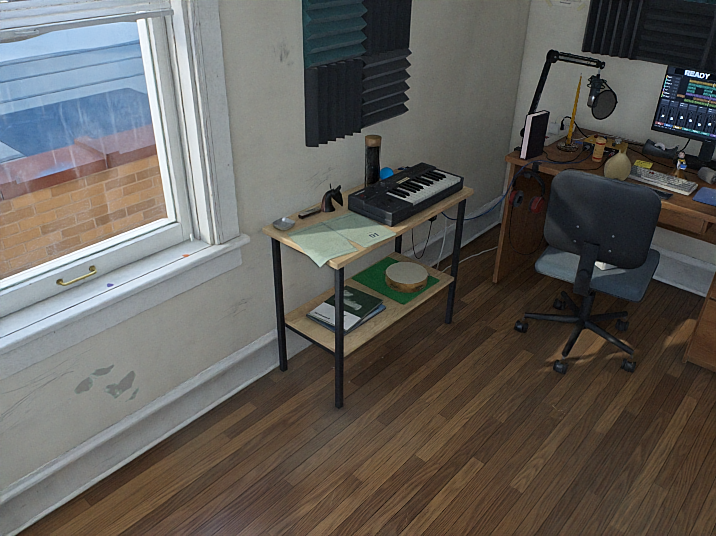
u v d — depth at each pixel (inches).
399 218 92.14
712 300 100.65
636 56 117.90
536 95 113.40
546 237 98.59
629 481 86.18
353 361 108.15
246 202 87.97
